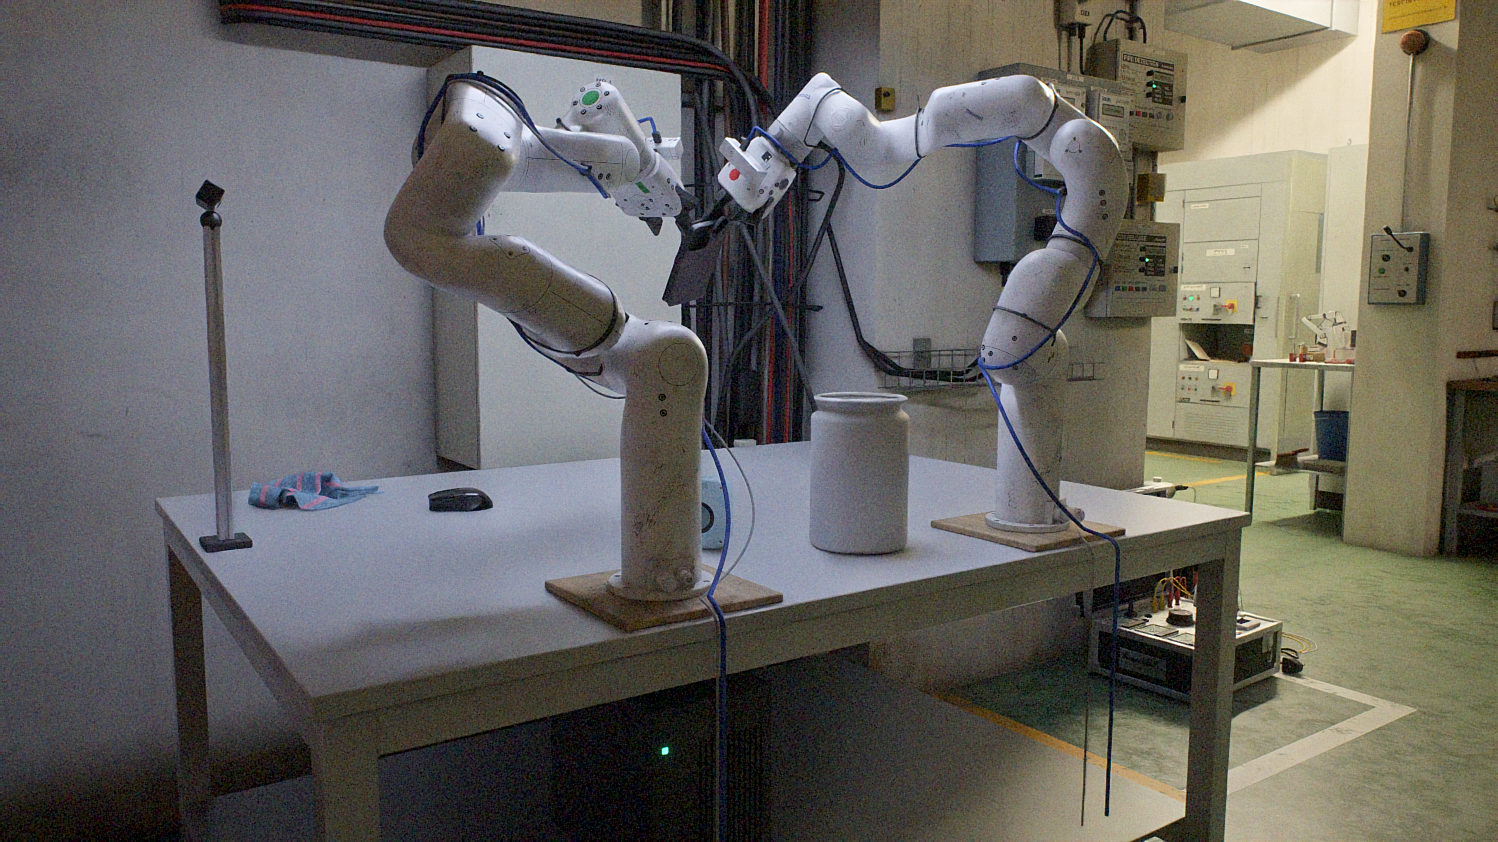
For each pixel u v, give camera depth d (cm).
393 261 242.2
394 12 226.3
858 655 298.8
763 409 283.8
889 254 286.2
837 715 231.5
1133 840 177.9
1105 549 156.5
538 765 205.6
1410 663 337.8
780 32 283.5
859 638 131.2
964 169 299.0
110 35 207.6
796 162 170.7
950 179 296.3
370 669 100.6
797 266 285.8
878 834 179.5
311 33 228.1
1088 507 183.1
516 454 231.5
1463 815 236.5
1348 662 338.7
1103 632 321.8
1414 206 475.9
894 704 238.0
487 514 174.5
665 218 247.0
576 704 109.4
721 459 237.4
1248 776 256.1
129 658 219.2
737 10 279.7
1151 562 165.2
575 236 234.7
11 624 207.1
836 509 147.3
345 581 132.2
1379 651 349.6
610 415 243.5
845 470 146.2
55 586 210.7
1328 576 446.7
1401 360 484.0
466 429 233.1
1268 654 318.1
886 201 283.9
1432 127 468.0
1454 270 474.8
